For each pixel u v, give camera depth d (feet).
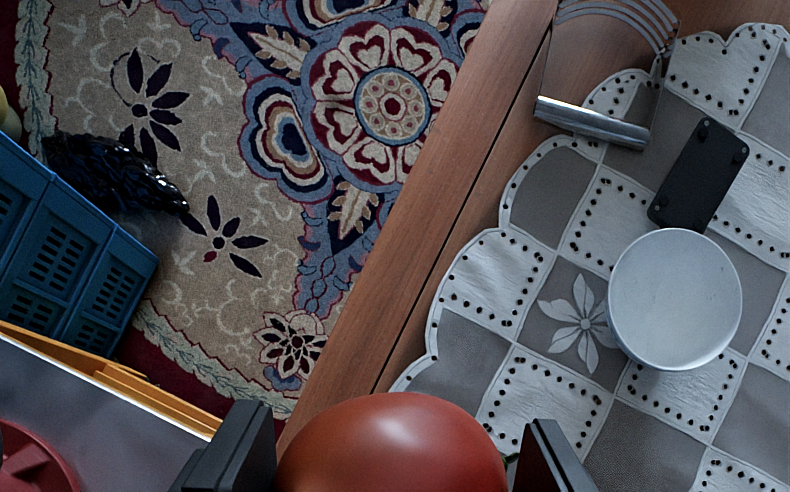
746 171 1.654
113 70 2.974
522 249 1.585
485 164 1.576
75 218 2.351
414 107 3.154
